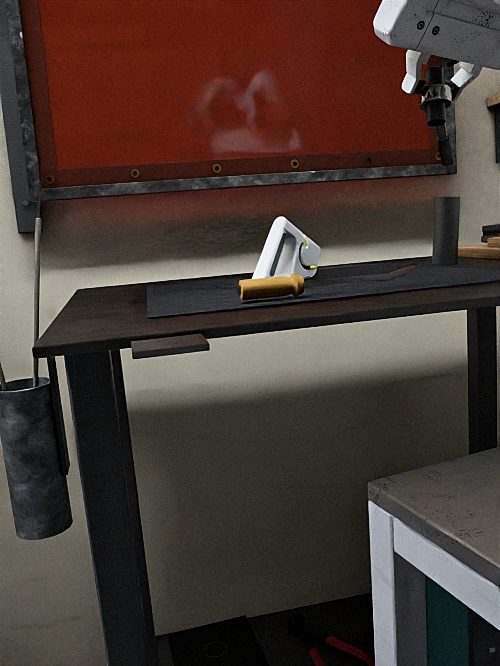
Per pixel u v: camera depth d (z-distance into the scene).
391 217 1.231
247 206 1.167
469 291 0.639
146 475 1.206
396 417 1.302
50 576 1.196
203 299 0.734
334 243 1.215
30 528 0.643
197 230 1.154
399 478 0.503
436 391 1.313
